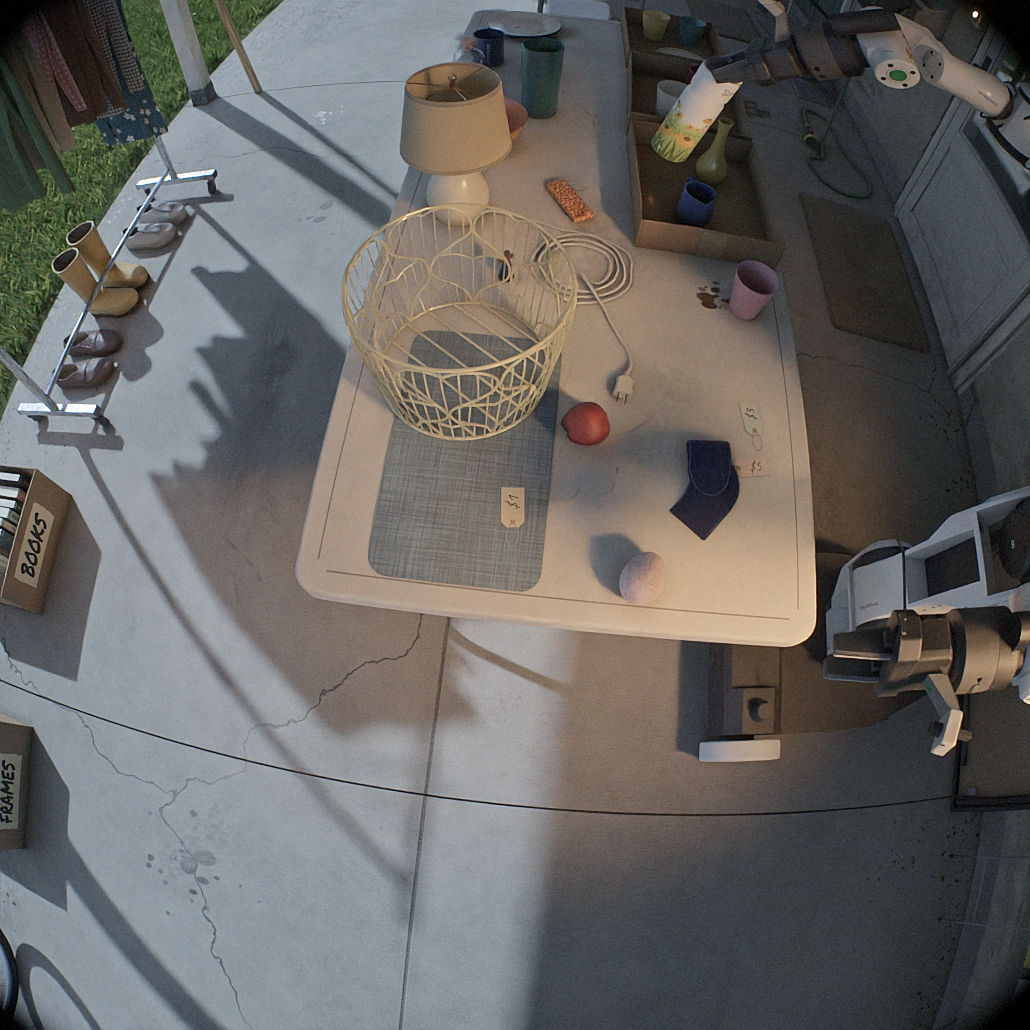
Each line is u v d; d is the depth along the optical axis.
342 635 1.592
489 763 1.493
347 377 0.994
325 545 0.900
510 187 1.153
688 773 1.486
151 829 1.386
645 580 0.830
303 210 2.102
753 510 0.930
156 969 1.229
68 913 1.256
